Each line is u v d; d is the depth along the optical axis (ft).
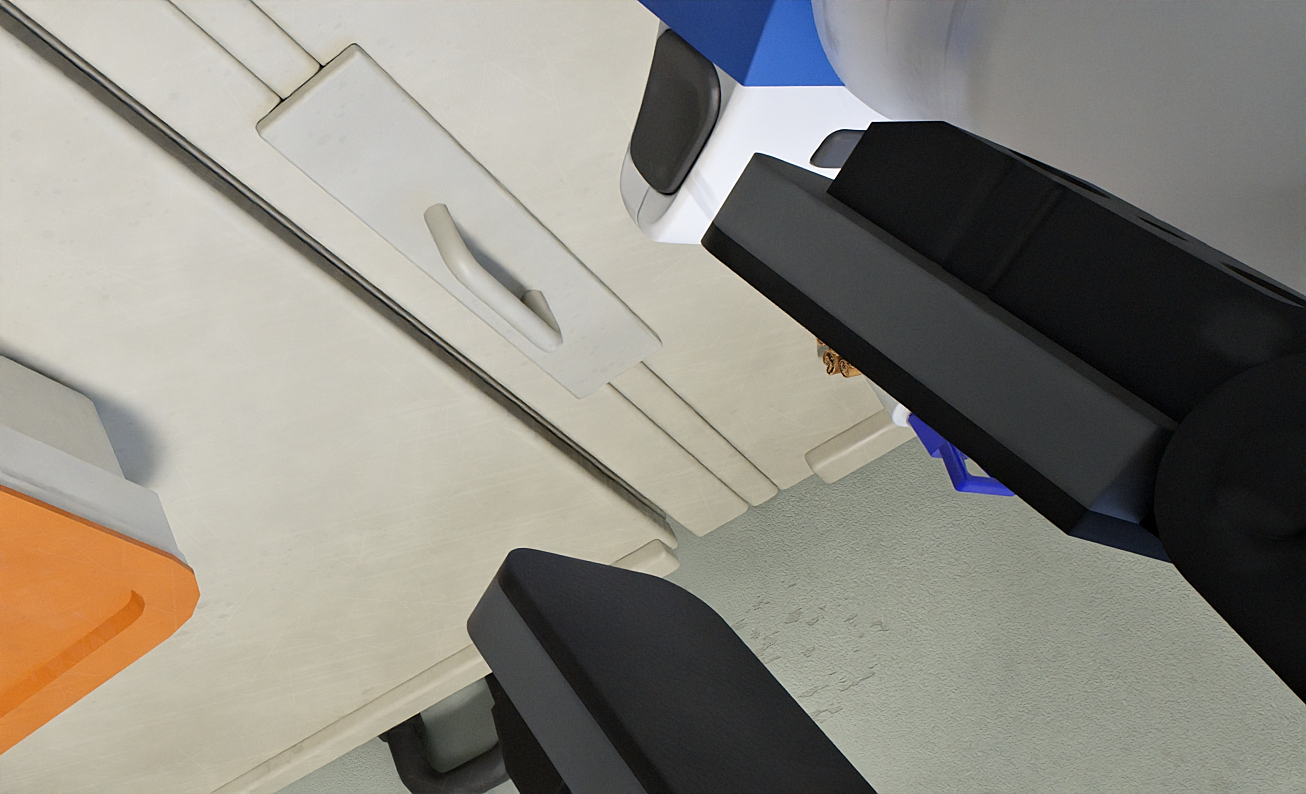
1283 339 0.234
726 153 0.900
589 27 1.736
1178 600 2.424
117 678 2.771
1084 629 2.501
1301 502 0.209
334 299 2.033
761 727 0.356
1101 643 2.478
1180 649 2.401
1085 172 0.601
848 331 0.295
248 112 1.735
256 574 2.572
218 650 2.763
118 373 2.065
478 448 2.397
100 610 1.944
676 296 2.181
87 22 1.589
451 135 1.830
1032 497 0.254
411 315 2.223
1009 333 0.263
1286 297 0.265
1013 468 0.258
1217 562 0.222
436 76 1.749
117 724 2.921
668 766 0.323
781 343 2.332
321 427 2.264
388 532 2.549
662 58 0.928
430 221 1.884
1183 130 0.553
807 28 0.774
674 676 0.361
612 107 1.847
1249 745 2.302
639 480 2.579
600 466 2.654
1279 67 0.519
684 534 3.033
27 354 1.995
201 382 2.118
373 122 1.755
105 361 2.039
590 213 1.997
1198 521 0.226
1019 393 0.259
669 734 0.336
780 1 0.761
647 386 2.353
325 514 2.463
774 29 0.771
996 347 0.265
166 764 3.114
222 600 2.619
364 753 3.386
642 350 2.233
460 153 1.827
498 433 2.374
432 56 1.723
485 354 2.200
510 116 1.824
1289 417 0.217
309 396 2.196
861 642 2.735
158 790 3.211
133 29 1.608
